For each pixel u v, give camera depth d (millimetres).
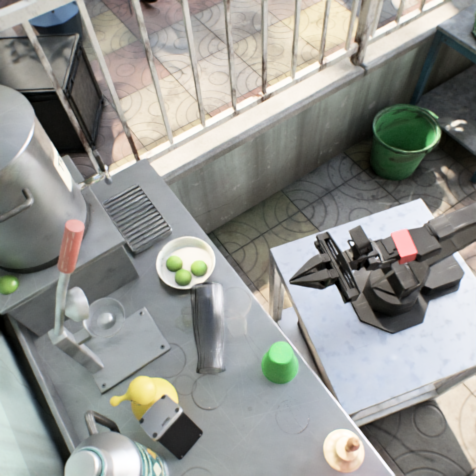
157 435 866
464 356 1117
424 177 2204
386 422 1668
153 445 981
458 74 2323
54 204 900
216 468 953
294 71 1704
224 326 1106
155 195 1312
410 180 2199
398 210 1336
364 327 1166
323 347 1145
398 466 1595
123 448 727
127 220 1246
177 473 952
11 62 2129
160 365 1066
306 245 1292
